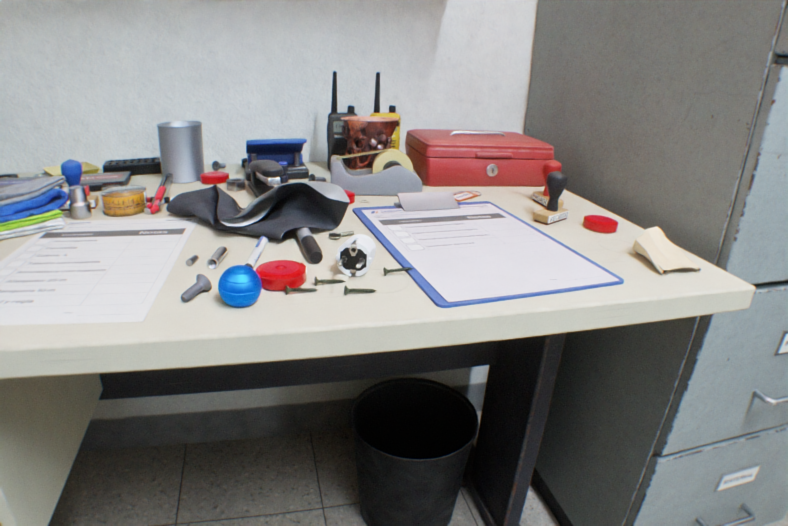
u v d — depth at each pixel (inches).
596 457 36.93
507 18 41.33
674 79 27.56
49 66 34.55
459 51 41.56
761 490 36.03
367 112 41.84
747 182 23.54
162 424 48.83
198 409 49.12
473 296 19.22
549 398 35.03
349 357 36.93
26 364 14.96
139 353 15.77
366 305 18.63
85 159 37.77
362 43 39.54
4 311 16.63
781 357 29.64
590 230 28.12
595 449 37.06
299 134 41.24
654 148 29.74
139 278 19.78
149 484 44.86
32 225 24.26
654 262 22.69
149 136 38.38
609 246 25.77
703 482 33.08
